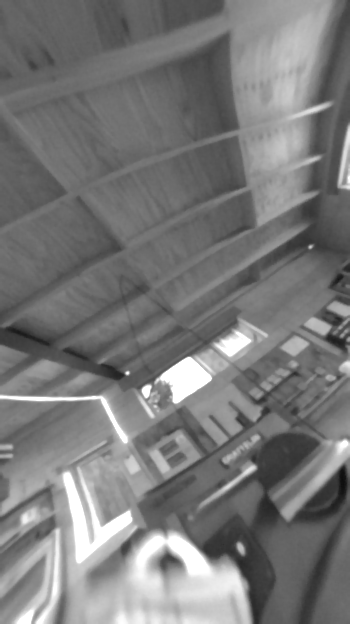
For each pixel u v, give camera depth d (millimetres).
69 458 2127
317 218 2975
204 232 2132
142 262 1961
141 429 2171
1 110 706
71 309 1860
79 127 999
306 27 1244
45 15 728
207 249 2234
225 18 886
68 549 1492
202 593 78
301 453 310
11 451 619
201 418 2071
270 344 2432
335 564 210
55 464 2110
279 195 2370
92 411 2524
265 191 2197
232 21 905
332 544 223
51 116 898
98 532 1616
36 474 2068
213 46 980
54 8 731
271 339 2474
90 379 2732
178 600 77
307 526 237
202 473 347
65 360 1973
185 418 2107
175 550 108
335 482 262
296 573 214
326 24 1307
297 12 1132
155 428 2120
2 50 716
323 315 2435
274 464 305
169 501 314
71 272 1601
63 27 756
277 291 2982
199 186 1727
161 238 1895
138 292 2063
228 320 2903
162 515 297
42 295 1481
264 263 3253
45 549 1497
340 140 1812
